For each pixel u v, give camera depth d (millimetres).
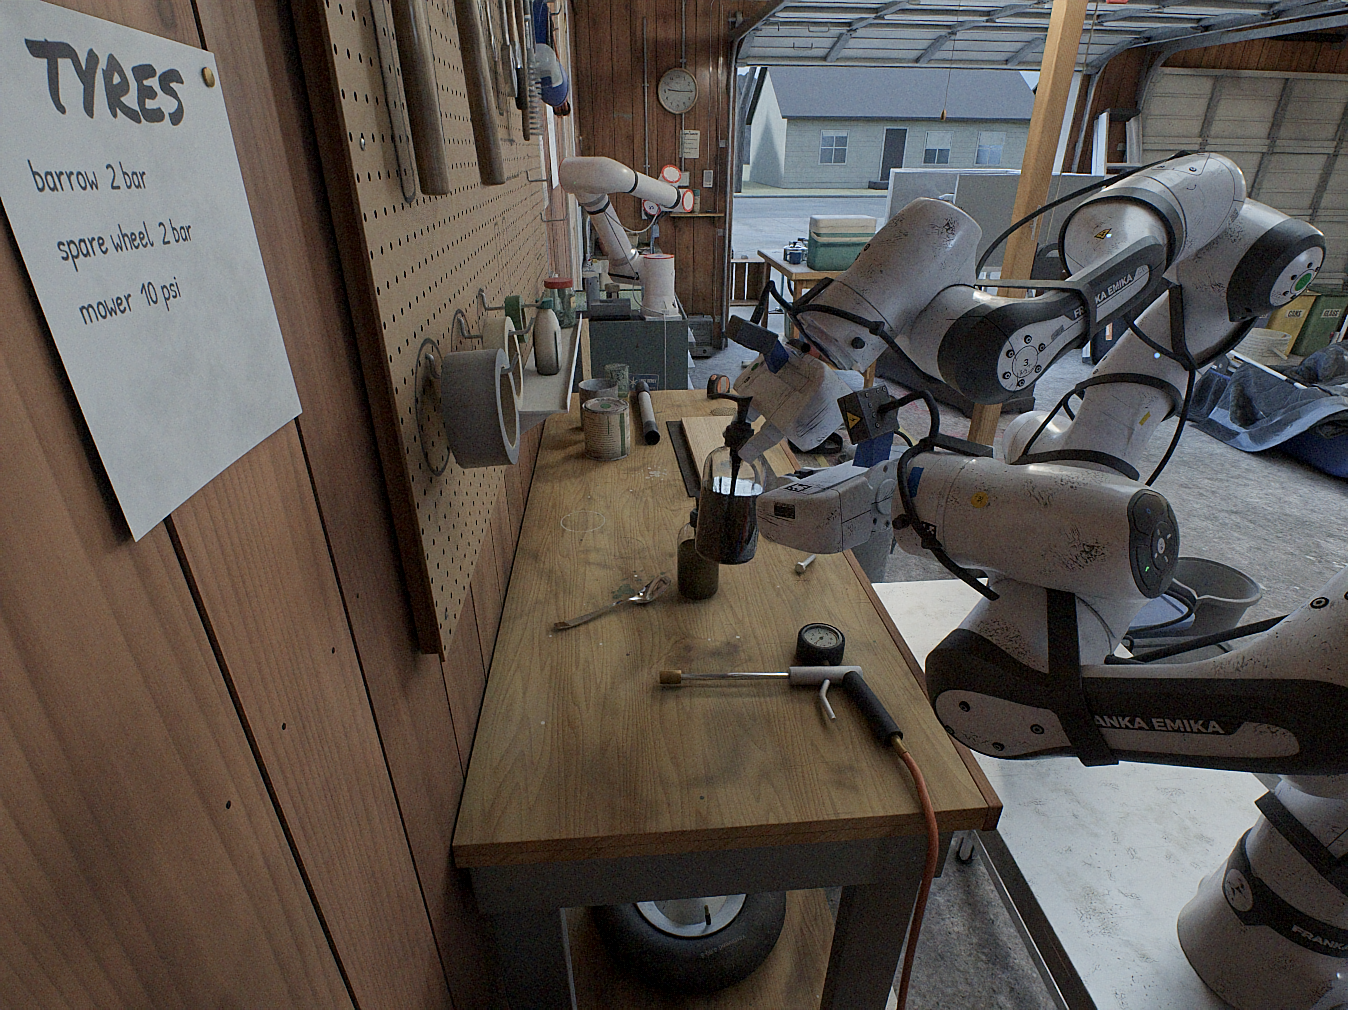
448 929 727
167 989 286
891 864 824
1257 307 777
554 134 2613
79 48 255
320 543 458
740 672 993
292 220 433
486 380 612
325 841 446
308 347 451
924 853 819
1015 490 482
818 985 1234
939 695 498
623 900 814
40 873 227
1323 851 578
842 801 796
